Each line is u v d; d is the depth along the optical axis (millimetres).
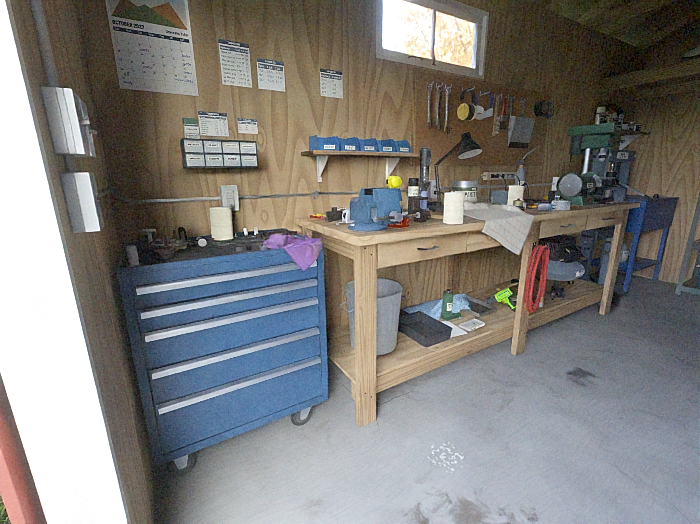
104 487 695
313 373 1432
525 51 2443
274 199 1707
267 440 1450
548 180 2935
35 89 565
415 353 1721
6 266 547
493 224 1617
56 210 576
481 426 1520
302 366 1365
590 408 1630
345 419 1570
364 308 1387
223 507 1161
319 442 1437
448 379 1866
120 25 1260
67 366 618
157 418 1136
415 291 2369
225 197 1541
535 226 1912
